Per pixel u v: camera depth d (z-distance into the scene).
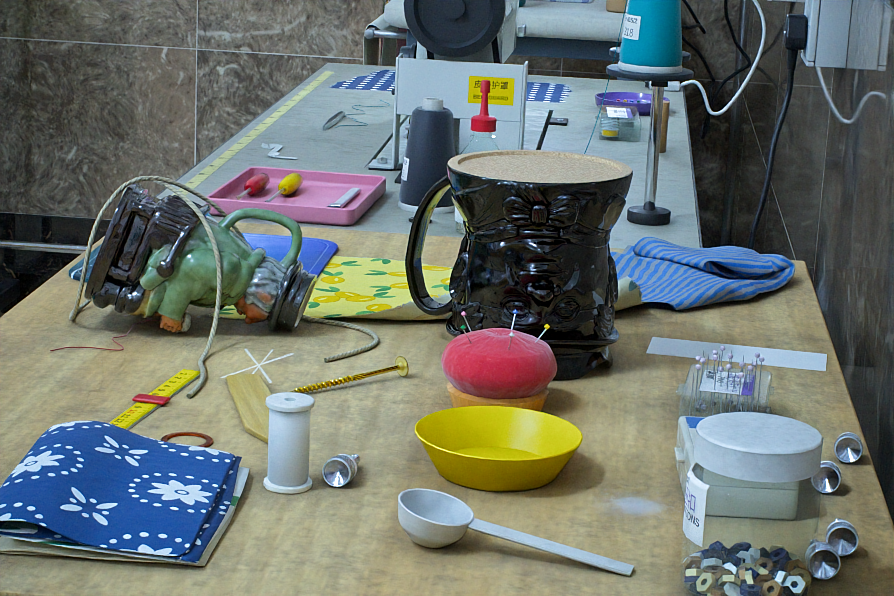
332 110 2.561
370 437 1.202
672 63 1.835
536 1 3.190
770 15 3.294
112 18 4.239
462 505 1.043
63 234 4.366
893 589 1.003
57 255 4.379
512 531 1.023
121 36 4.247
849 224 1.934
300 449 1.096
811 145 2.394
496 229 1.321
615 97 2.721
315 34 4.203
